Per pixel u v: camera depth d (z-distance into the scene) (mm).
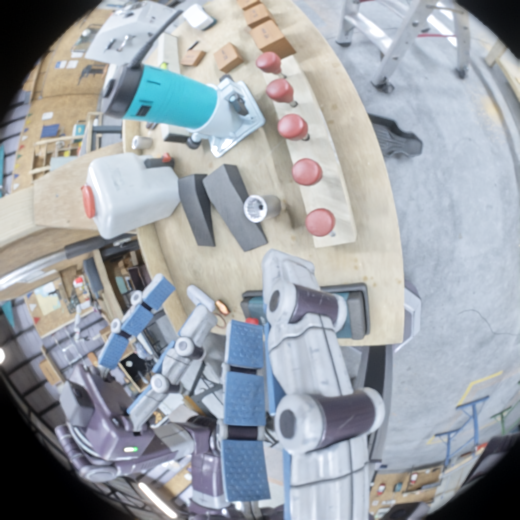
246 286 326
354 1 239
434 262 841
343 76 165
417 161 748
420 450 1157
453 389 872
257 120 225
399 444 1292
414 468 1280
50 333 1395
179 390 116
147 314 161
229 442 64
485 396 658
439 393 947
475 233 676
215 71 231
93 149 588
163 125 251
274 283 75
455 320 827
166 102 130
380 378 598
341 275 248
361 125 182
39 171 1170
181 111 154
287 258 91
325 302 63
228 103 193
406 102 655
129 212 226
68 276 903
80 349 1958
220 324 397
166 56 218
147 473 1390
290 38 164
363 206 211
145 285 1653
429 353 953
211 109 181
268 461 837
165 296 178
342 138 197
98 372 104
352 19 367
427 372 981
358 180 205
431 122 631
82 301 2264
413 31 206
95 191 186
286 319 58
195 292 376
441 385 931
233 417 75
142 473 1304
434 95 551
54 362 1259
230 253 321
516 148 335
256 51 192
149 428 93
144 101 112
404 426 1188
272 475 688
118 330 134
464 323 794
